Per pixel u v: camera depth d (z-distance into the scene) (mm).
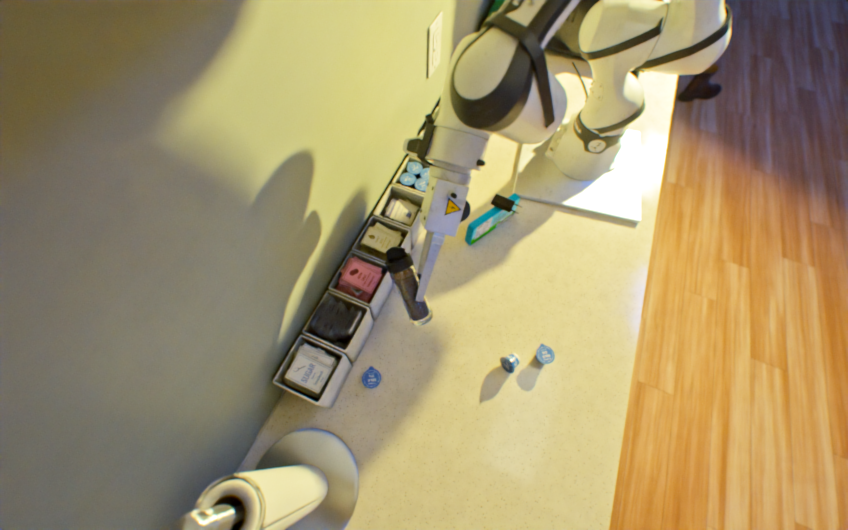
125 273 306
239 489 380
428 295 800
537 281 818
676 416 1481
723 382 1545
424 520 607
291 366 616
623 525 1308
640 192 923
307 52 419
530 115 412
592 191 923
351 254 741
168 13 264
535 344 750
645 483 1369
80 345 292
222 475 596
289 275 565
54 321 267
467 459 650
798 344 1625
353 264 702
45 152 227
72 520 347
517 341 752
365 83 570
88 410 321
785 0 2985
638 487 1363
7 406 258
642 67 681
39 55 208
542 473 641
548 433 671
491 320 773
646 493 1354
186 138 314
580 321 774
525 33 349
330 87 486
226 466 598
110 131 257
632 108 759
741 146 2200
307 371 617
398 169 867
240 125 365
